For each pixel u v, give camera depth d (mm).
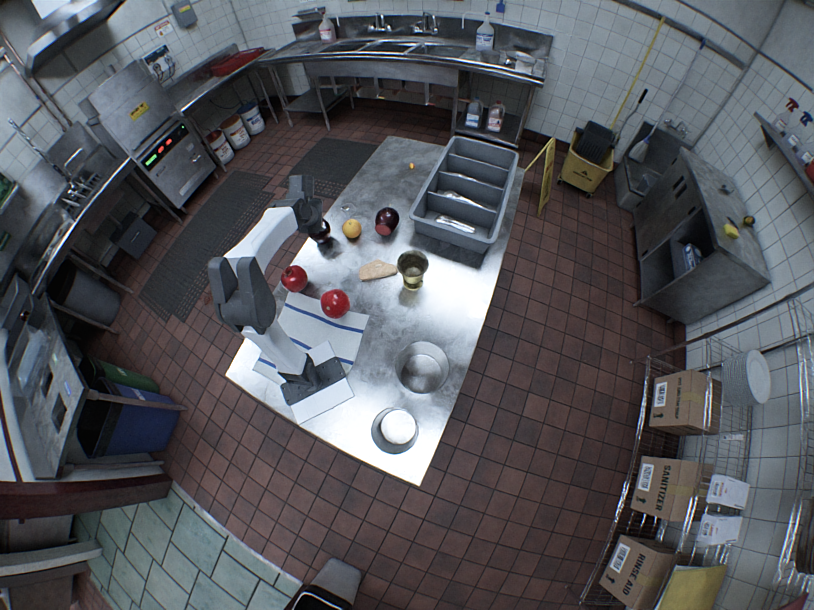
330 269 889
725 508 552
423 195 882
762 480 432
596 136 1791
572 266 1838
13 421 520
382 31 2007
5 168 705
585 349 1567
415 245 909
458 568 1072
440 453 1384
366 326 796
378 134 2673
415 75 1819
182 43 1746
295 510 1261
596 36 1314
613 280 1765
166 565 995
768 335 683
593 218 2031
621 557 776
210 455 1399
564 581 942
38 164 1003
